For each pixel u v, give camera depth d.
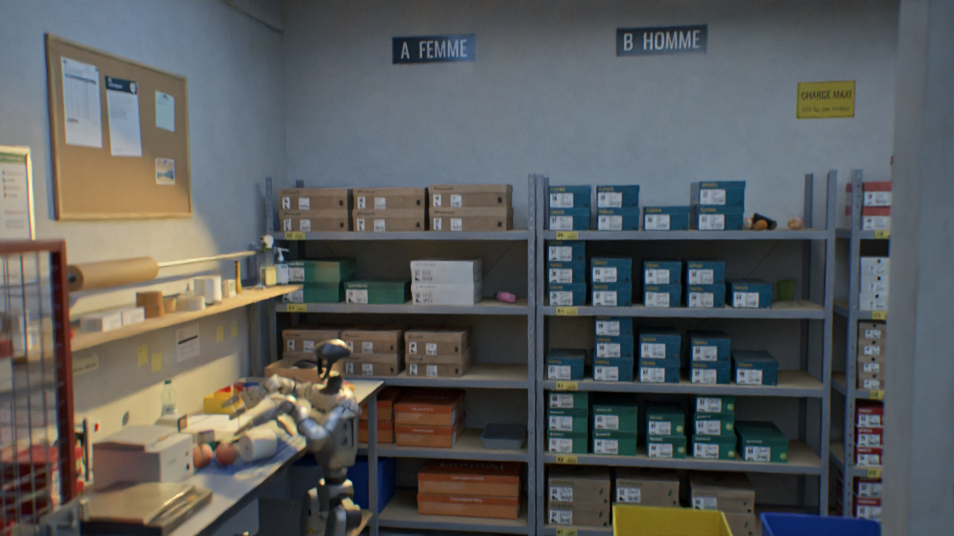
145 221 3.445
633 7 4.604
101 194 3.125
